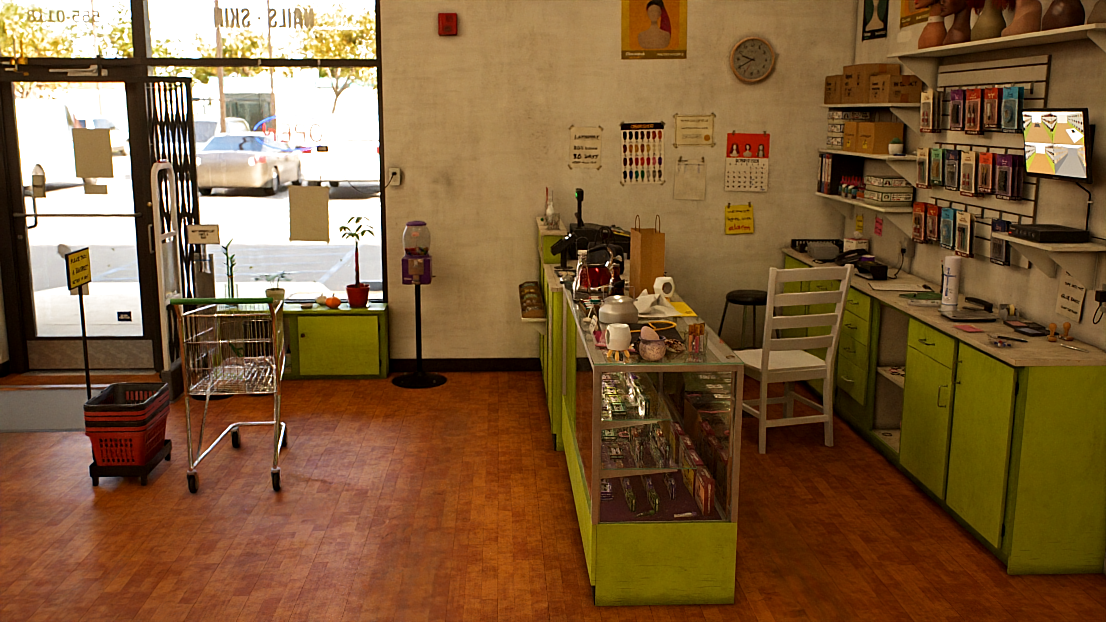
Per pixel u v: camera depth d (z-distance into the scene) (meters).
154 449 5.224
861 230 6.883
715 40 6.945
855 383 5.787
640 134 7.039
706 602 3.865
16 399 6.541
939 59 5.633
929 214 5.516
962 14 5.056
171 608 3.817
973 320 4.663
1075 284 4.325
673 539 3.809
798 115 7.070
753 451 5.613
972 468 4.356
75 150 6.979
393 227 7.085
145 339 7.233
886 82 5.853
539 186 7.079
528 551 4.325
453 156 7.011
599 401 3.693
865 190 6.196
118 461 5.052
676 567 3.831
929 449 4.792
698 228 7.189
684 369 3.684
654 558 3.820
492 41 6.876
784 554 4.306
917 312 4.886
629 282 5.276
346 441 5.754
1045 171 4.325
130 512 4.726
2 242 7.036
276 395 5.180
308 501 4.868
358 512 4.737
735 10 6.913
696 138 7.063
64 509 4.758
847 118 6.637
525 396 6.679
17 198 7.004
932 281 5.763
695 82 6.993
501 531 4.530
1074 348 4.126
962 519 4.607
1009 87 4.639
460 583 4.029
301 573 4.110
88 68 6.791
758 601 3.891
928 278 5.816
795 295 5.391
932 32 5.350
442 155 7.006
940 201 5.604
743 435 5.891
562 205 7.112
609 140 7.041
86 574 4.093
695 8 6.898
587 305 4.622
